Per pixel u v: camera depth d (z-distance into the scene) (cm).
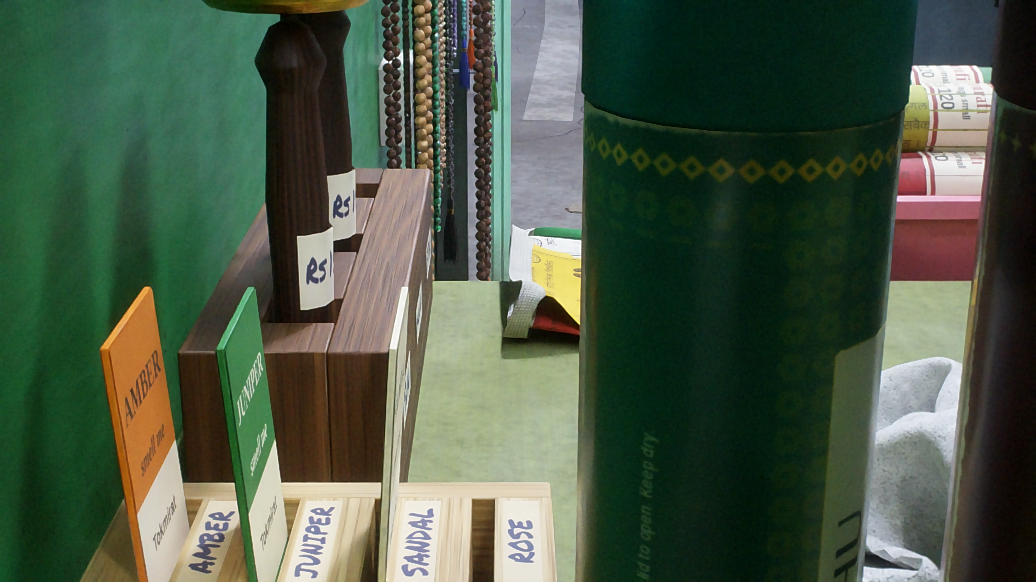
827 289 24.9
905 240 82.2
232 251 73.8
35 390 42.7
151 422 41.7
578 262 78.0
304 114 51.0
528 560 41.6
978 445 27.9
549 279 75.8
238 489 39.3
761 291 24.6
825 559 26.8
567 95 477.9
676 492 26.1
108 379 38.3
